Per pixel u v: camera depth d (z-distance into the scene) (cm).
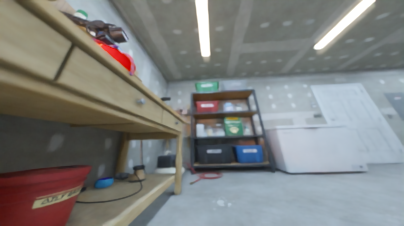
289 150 169.1
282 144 172.8
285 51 219.1
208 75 286.5
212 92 230.8
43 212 37.7
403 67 278.7
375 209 74.4
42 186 38.3
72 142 87.2
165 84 285.4
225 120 216.3
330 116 244.9
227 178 153.0
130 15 150.8
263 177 152.1
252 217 70.5
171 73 273.8
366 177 138.2
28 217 35.5
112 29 54.0
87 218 47.3
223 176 163.2
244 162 186.0
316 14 157.0
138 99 53.5
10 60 19.4
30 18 22.0
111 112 41.0
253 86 283.1
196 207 84.0
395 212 70.7
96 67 34.4
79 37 28.4
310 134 175.7
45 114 52.1
